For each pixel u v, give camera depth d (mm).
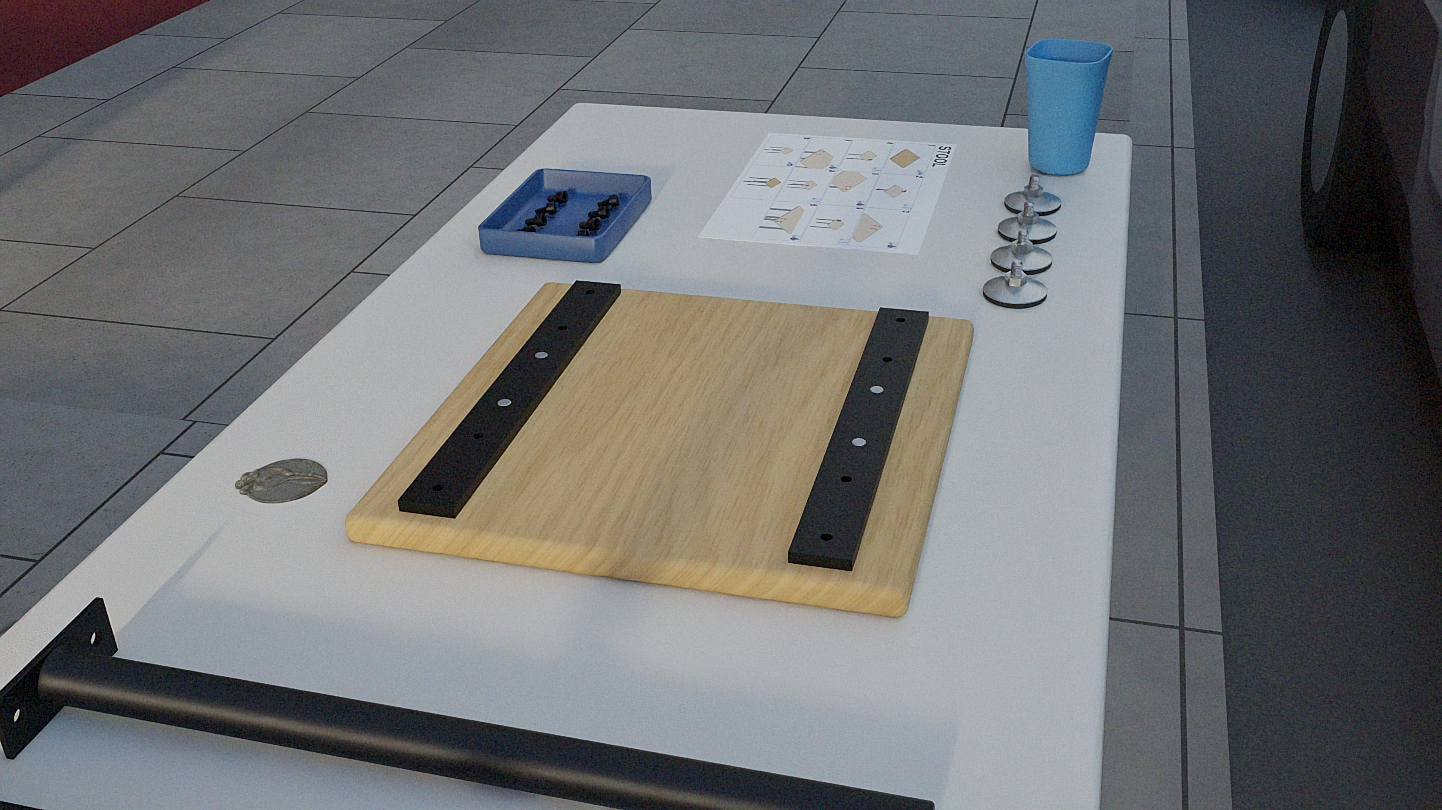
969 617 696
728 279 1037
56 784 615
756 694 652
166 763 625
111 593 732
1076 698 644
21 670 632
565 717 643
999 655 671
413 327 984
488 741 595
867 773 608
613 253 1083
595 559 724
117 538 774
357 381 920
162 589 734
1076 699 644
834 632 689
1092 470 806
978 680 656
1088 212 1126
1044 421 853
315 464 833
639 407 845
